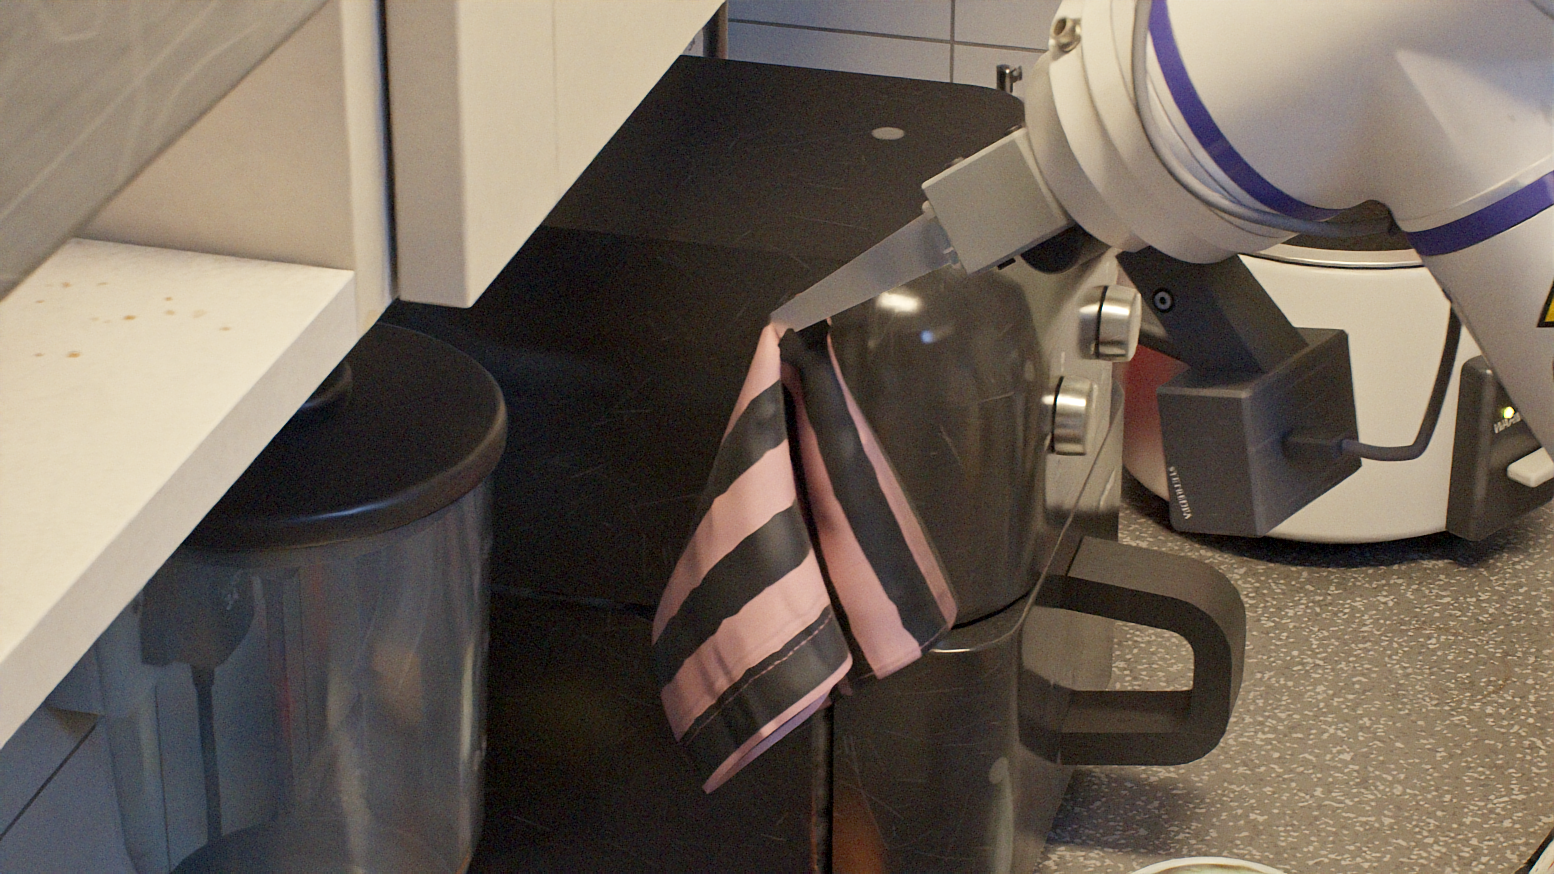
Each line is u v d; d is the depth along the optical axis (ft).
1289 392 3.884
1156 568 5.377
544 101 3.109
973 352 4.908
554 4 3.106
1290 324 3.937
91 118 1.140
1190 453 3.874
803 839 5.183
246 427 2.758
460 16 2.892
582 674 5.164
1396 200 3.661
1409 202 3.640
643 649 5.121
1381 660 6.078
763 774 5.156
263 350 2.806
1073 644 5.473
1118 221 3.864
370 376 4.195
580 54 3.187
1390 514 6.255
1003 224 3.908
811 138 5.293
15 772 4.785
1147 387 6.353
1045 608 5.214
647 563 5.054
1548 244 3.563
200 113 1.220
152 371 2.775
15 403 2.729
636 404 4.955
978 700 5.042
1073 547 5.372
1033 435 5.016
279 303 2.878
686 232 5.012
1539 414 3.683
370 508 3.953
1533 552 6.392
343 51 2.855
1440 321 6.114
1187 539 6.429
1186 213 3.758
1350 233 3.730
